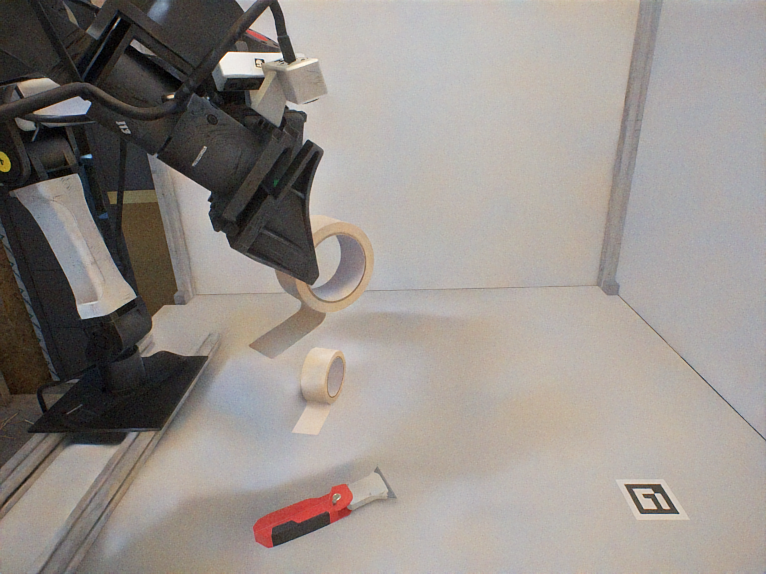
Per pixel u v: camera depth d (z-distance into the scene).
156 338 1.009
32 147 0.614
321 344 0.963
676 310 0.888
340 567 0.524
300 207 0.386
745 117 0.701
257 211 0.355
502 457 0.664
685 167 0.850
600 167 1.063
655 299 0.960
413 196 1.098
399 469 0.651
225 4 0.319
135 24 0.313
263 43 0.498
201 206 1.119
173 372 0.819
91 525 0.559
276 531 0.545
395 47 0.977
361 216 1.120
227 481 0.642
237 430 0.735
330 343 0.965
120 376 0.741
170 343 0.988
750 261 0.698
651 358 0.875
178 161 0.345
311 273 0.417
